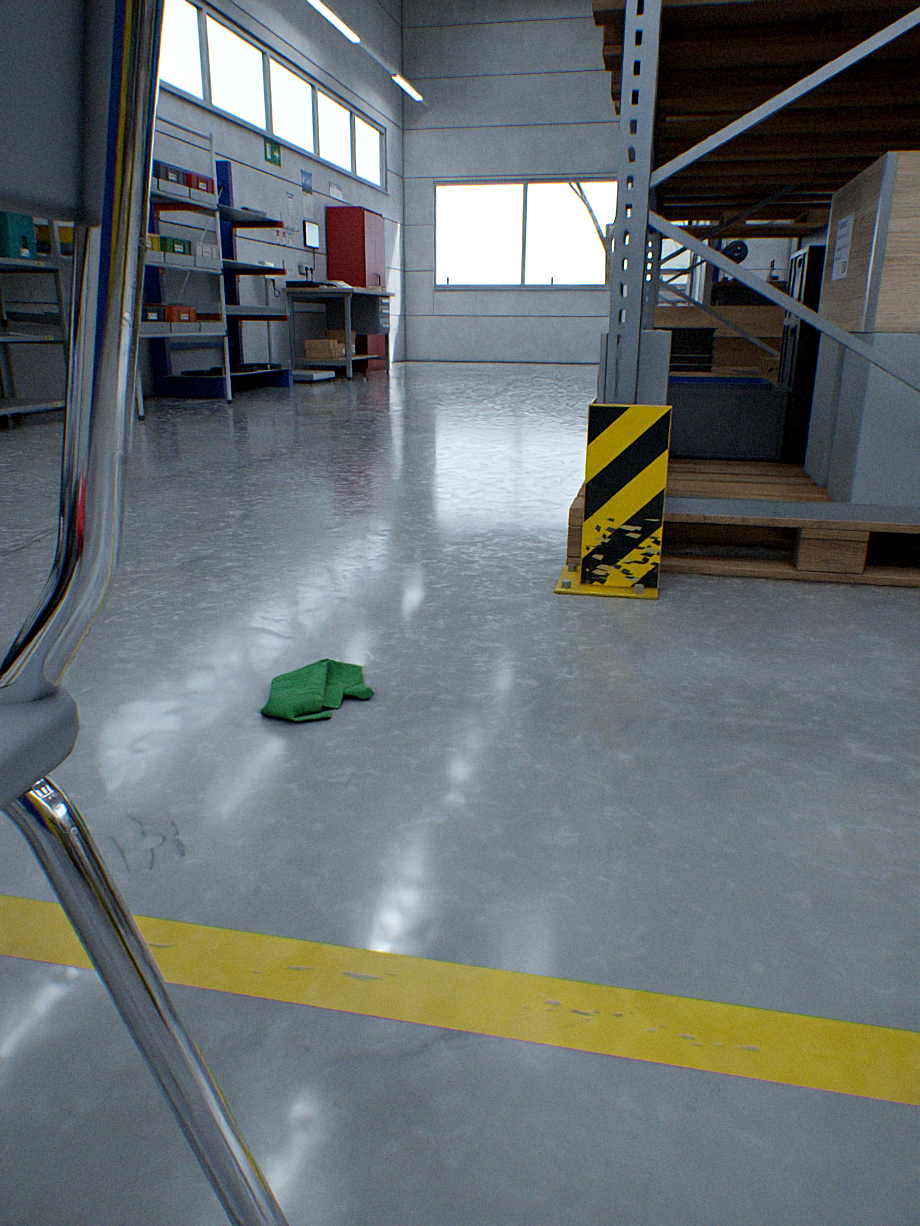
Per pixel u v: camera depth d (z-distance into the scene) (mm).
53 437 4548
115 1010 773
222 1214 597
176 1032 329
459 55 12529
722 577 2111
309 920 891
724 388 3187
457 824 1063
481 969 824
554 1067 717
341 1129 661
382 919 893
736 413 2855
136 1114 672
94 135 214
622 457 1909
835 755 1241
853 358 2135
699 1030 755
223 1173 344
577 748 1256
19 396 5572
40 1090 692
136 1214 597
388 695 1430
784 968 829
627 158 1786
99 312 228
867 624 1786
